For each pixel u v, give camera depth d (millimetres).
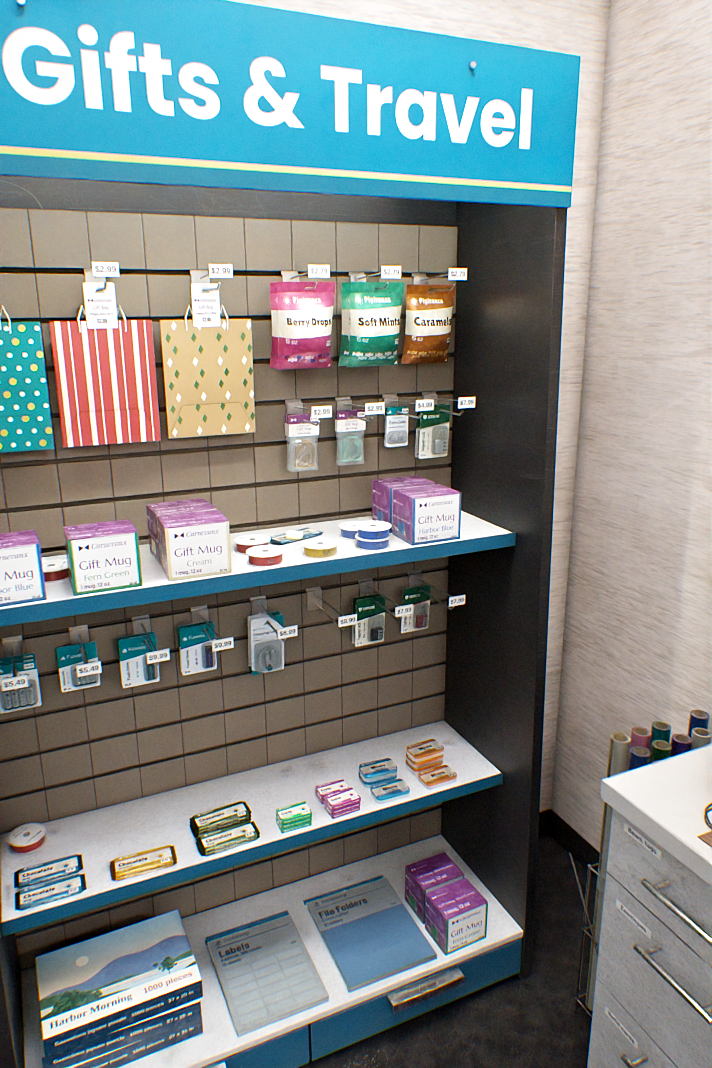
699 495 1877
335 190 1357
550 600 2369
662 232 1884
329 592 2009
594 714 2336
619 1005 1499
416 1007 1919
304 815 1804
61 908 1578
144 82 1191
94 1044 1623
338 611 1849
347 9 1687
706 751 1505
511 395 1786
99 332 1573
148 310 1650
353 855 2264
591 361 2164
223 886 2098
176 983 1690
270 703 2017
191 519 1554
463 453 2006
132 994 1664
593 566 2259
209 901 2091
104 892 1611
